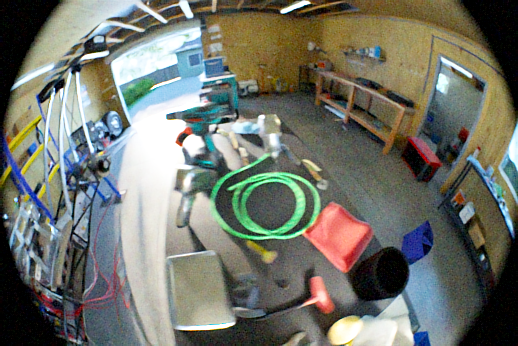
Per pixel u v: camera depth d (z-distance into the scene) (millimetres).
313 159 592
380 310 182
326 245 338
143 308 673
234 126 822
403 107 1417
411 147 1797
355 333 135
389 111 2184
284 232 381
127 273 876
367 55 1931
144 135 2945
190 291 261
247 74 4029
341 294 244
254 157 614
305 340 176
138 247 1106
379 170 1780
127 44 1925
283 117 2994
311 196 462
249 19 2837
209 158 480
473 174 603
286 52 3798
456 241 663
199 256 328
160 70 10996
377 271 258
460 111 1288
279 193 477
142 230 1255
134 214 1394
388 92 1683
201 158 487
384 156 2010
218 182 510
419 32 720
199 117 375
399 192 1462
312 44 3416
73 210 620
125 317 533
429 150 1440
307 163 545
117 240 1112
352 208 415
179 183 347
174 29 2267
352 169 1820
